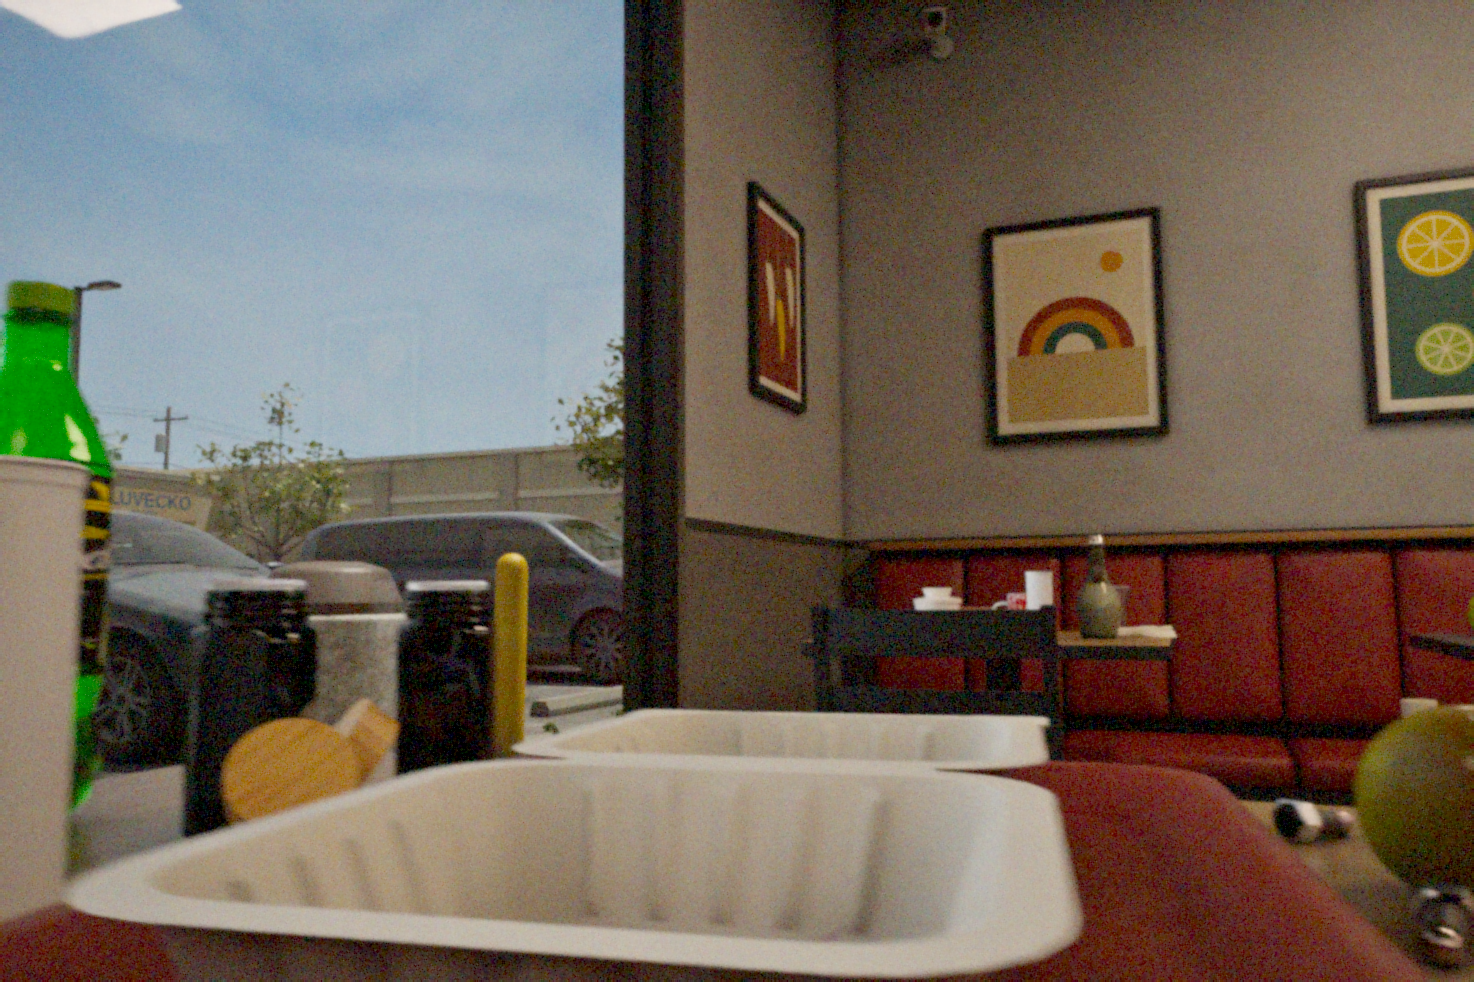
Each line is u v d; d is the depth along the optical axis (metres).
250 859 0.223
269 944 0.180
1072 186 3.371
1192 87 3.265
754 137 2.942
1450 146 3.005
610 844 0.306
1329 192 3.106
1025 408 3.359
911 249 3.544
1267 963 0.252
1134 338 3.258
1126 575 3.124
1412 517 2.969
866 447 3.548
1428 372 2.971
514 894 0.301
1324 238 3.102
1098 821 0.452
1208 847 0.350
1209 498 3.159
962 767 0.311
